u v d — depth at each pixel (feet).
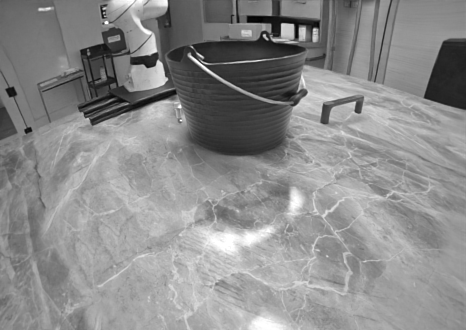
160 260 1.168
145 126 2.433
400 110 2.592
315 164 1.759
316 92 3.047
